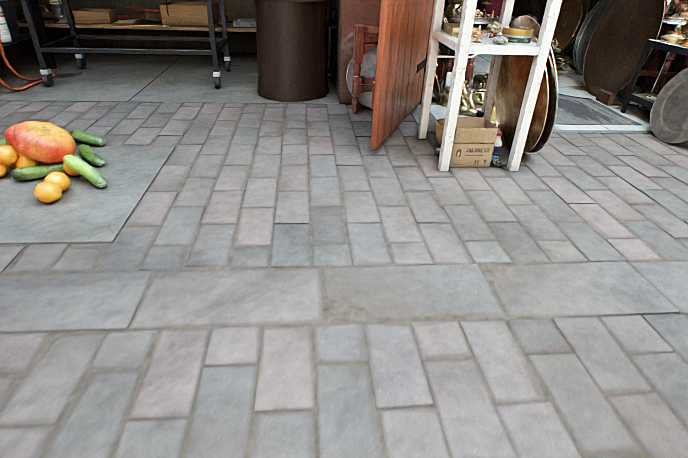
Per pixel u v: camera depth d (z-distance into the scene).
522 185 1.541
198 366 0.824
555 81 1.472
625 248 1.213
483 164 1.658
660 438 0.727
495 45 1.428
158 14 3.142
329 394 0.780
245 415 0.740
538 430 0.731
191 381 0.793
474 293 1.029
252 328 0.912
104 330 0.898
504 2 1.662
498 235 1.257
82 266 1.071
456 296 1.019
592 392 0.800
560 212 1.382
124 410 0.741
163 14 2.903
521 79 1.634
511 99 1.742
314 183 1.501
